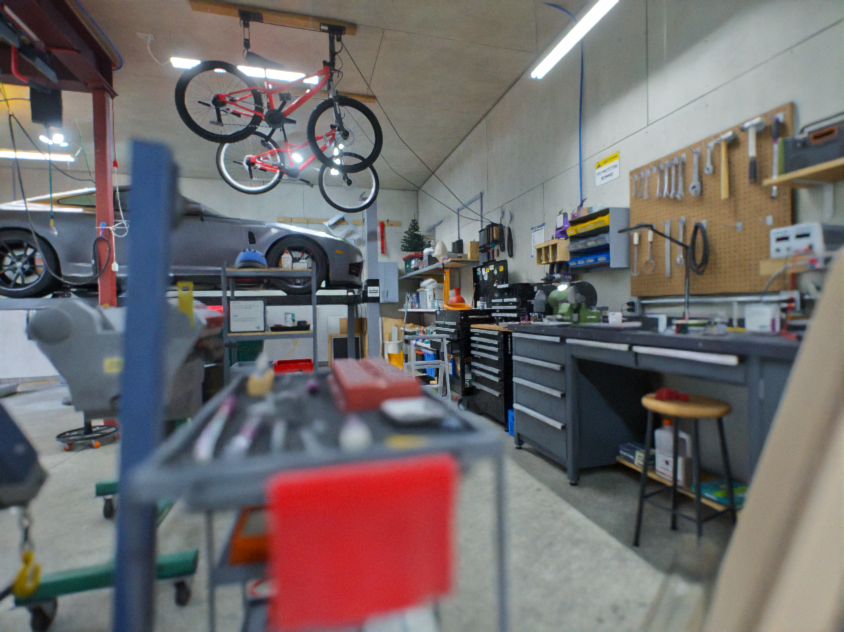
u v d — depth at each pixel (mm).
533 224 3981
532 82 3935
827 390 374
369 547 480
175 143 5616
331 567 468
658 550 1752
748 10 2013
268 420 802
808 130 1786
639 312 2677
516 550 1773
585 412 2448
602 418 2481
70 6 3047
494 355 3577
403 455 572
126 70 3908
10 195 6367
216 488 509
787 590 361
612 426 2501
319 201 7600
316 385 1020
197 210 4620
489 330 3678
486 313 4161
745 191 2025
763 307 1643
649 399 1747
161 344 816
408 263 7274
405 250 7561
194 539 1911
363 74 4057
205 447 604
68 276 4376
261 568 863
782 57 1876
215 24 3308
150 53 3660
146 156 762
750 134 1959
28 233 4251
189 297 1560
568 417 2403
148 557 821
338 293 7710
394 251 7985
